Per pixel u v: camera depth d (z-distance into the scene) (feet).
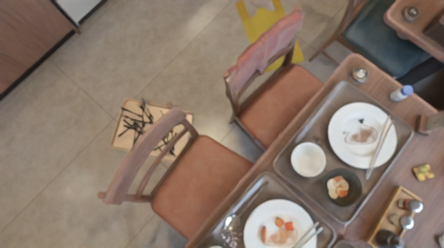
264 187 3.056
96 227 5.306
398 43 4.402
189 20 6.245
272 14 6.217
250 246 2.884
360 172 3.085
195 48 6.090
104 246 5.228
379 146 3.112
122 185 3.086
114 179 2.937
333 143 3.101
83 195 5.443
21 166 5.593
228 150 4.100
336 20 6.172
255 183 3.049
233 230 2.976
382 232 2.820
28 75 6.012
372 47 4.395
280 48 3.808
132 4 6.366
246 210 3.020
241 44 6.089
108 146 5.648
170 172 4.071
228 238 2.961
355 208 2.977
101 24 6.268
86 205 5.400
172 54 6.070
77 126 5.754
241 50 6.058
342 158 3.060
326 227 2.944
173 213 3.899
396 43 4.402
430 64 4.472
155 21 6.257
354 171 3.089
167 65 6.015
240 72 3.260
